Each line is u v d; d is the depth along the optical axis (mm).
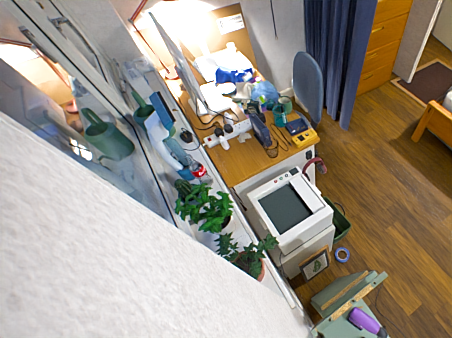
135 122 1044
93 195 97
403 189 2068
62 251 67
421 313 1584
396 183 2098
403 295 1637
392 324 1547
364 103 2615
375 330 919
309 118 2480
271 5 1837
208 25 1695
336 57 1945
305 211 1211
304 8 2025
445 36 3171
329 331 1088
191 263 157
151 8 1458
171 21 1563
